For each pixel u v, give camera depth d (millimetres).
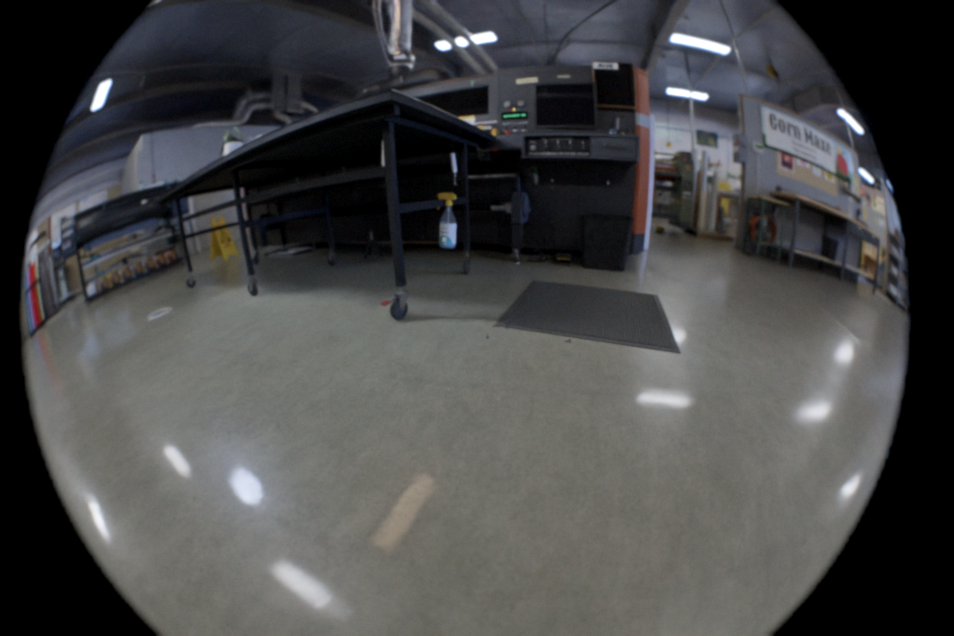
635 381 858
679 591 293
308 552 411
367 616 316
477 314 1390
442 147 2010
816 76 1705
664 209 9395
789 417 573
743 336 1053
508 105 2042
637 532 426
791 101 3784
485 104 2778
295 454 634
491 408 795
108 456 452
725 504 421
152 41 1515
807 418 539
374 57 6212
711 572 300
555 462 612
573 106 1788
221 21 2371
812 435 475
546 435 690
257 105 5638
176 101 4492
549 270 2068
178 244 4603
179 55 2609
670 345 1027
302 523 467
